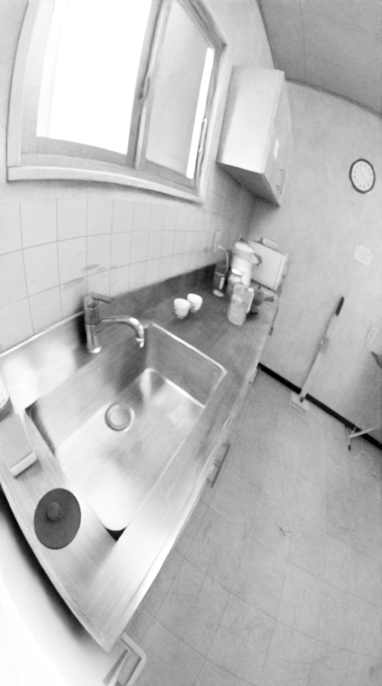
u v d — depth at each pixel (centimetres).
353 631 62.4
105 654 27.6
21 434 33.5
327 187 140.7
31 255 39.2
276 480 137.9
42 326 48.8
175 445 66.7
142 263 79.2
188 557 93.7
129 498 50.8
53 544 25.1
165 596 77.9
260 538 106.4
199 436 49.8
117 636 19.3
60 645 15.5
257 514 117.5
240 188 140.9
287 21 60.9
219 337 87.3
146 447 63.5
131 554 28.6
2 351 39.3
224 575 89.5
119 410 70.9
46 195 37.1
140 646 59.7
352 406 189.2
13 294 38.1
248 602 80.3
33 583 23.6
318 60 80.1
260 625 72.0
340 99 102.5
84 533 28.6
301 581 88.2
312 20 50.9
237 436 161.6
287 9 51.9
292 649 62.1
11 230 32.5
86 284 58.5
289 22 61.0
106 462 56.2
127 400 75.2
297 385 220.3
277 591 84.6
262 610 77.4
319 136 126.9
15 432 33.2
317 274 172.8
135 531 31.5
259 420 179.5
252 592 84.1
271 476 139.8
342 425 198.0
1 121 20.6
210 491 124.3
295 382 220.6
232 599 81.0
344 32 45.2
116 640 18.9
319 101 113.4
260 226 187.2
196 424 52.3
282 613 76.0
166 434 68.9
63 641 17.2
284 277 183.1
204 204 105.1
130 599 23.7
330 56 70.1
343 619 69.0
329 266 163.9
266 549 101.8
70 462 52.5
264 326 109.3
